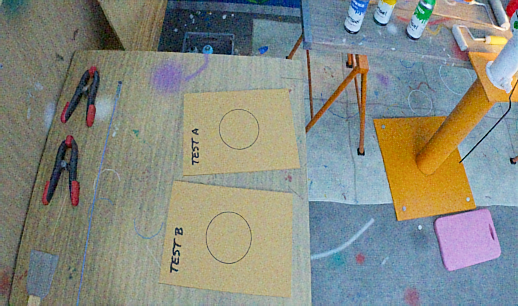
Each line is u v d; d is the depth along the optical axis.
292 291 0.692
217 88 0.905
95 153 0.809
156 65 0.932
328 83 2.074
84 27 1.017
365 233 1.678
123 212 0.749
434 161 1.711
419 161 1.814
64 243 0.709
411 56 1.324
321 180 1.795
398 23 1.381
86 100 0.875
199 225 0.741
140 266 0.700
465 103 1.400
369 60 2.174
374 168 1.837
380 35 1.341
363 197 1.760
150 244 0.722
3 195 0.652
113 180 0.781
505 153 1.915
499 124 2.010
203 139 0.833
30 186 0.763
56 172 0.760
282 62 0.953
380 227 1.693
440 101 2.061
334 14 1.379
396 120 1.965
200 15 2.285
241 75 0.927
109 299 0.666
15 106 0.689
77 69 0.919
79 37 0.989
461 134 1.492
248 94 0.896
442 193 1.770
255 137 0.841
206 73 0.925
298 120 0.872
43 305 0.647
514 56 1.110
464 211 1.741
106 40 1.188
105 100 0.877
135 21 1.207
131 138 0.831
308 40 1.305
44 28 0.786
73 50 0.957
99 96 0.882
